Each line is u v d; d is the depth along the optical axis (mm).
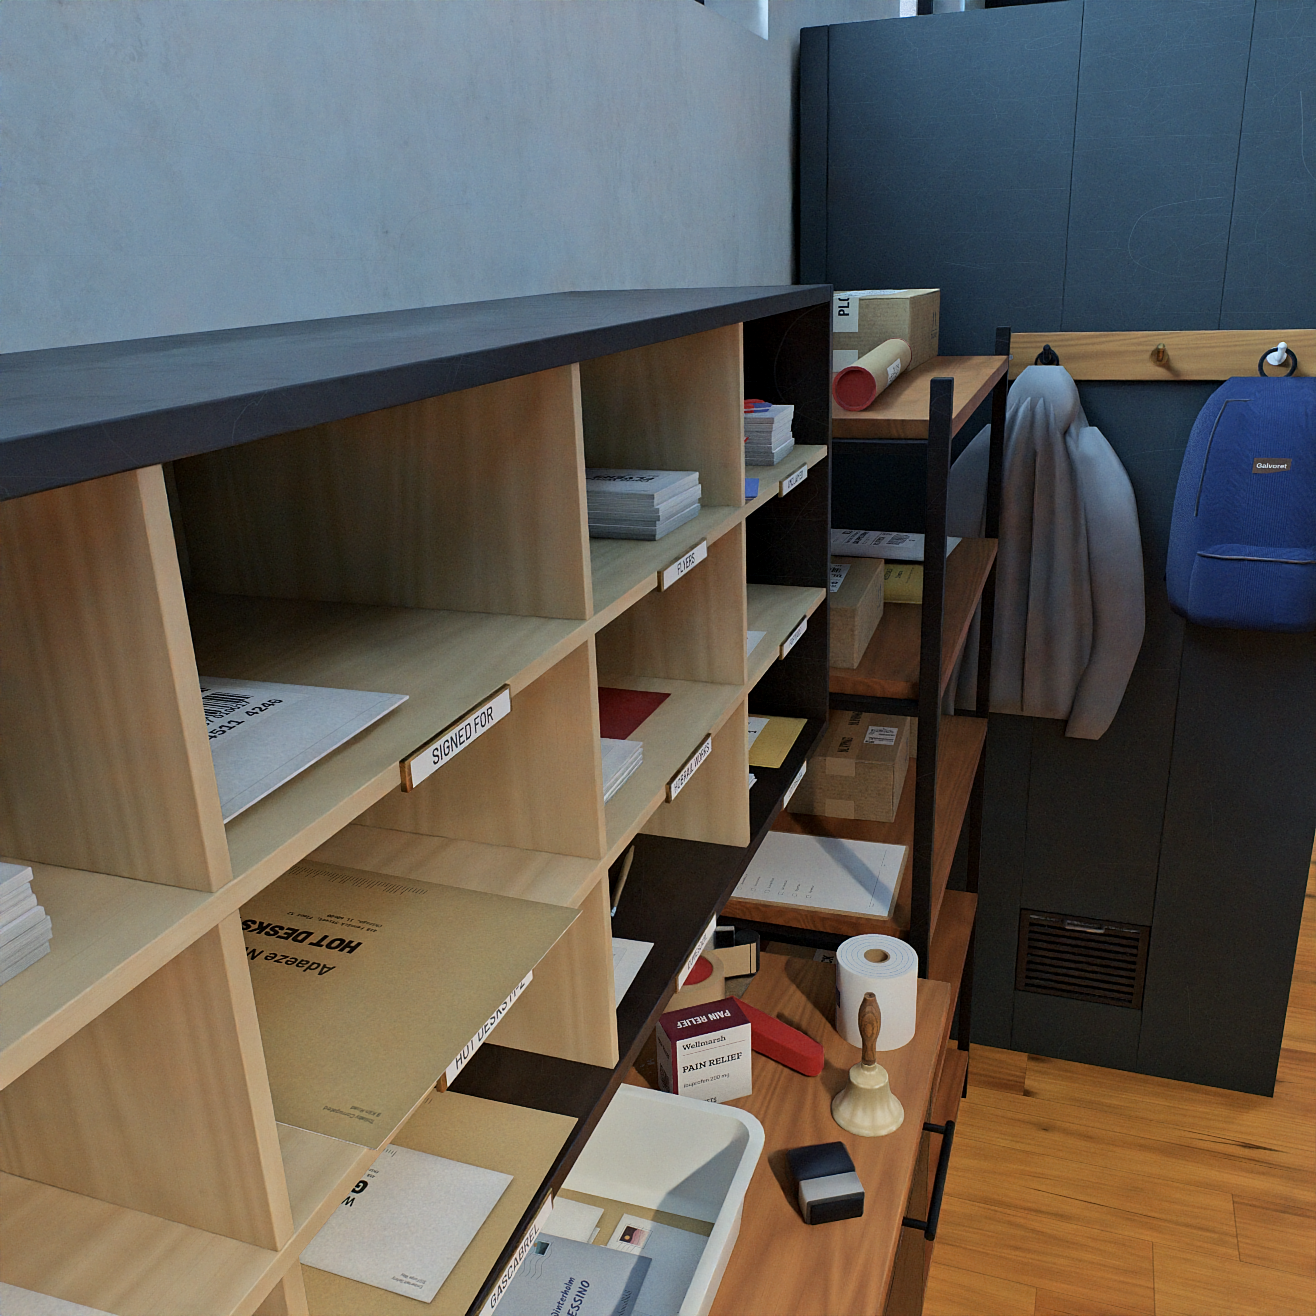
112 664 433
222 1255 511
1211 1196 2401
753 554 1482
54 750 458
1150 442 2318
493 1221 750
